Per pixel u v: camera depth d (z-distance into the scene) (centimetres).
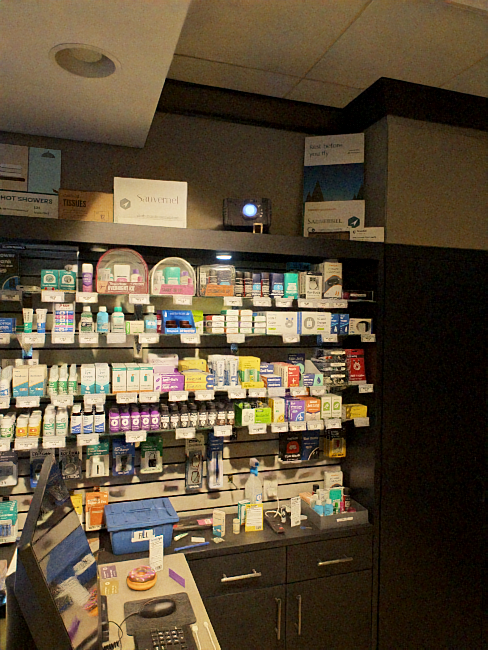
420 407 224.6
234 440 228.3
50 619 80.8
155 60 140.2
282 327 204.5
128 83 154.4
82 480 206.7
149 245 183.3
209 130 223.9
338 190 232.0
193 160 221.8
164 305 216.4
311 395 221.9
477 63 192.4
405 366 221.5
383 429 218.4
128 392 184.6
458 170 228.1
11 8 117.2
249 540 201.5
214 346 224.3
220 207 226.4
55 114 179.3
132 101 167.4
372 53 186.0
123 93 161.4
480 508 237.3
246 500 219.9
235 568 197.3
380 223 220.0
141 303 183.1
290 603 205.5
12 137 197.6
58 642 81.3
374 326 218.4
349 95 221.4
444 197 225.8
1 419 179.5
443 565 230.8
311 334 207.0
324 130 240.0
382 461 218.6
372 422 219.3
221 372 197.9
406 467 222.8
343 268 245.1
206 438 223.9
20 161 197.2
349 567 214.4
